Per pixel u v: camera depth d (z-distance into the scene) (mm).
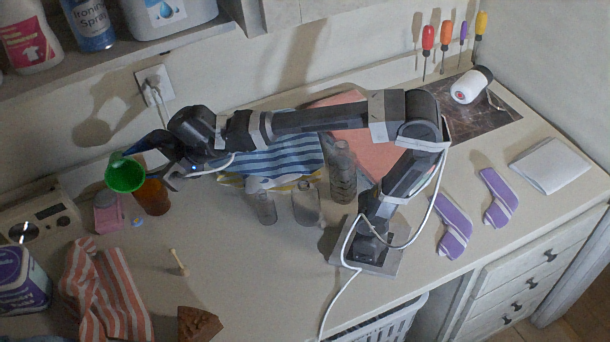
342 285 1036
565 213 1116
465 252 1069
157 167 1305
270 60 1235
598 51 1069
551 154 1214
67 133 1119
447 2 1337
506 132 1311
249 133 797
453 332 1431
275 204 1195
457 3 1355
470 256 1061
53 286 1067
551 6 1141
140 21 746
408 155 839
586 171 1199
